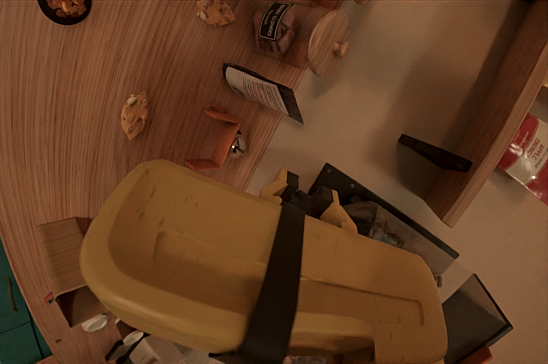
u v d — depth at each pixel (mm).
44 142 221
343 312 82
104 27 206
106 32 212
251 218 98
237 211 98
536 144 217
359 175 486
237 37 384
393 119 432
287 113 435
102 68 237
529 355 273
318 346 68
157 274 62
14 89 161
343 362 90
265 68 504
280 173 149
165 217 80
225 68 402
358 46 448
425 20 358
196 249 79
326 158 524
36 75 174
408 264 118
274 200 124
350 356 87
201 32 321
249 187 653
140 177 85
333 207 148
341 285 90
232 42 383
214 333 50
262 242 91
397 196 443
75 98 229
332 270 94
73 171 279
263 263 84
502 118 206
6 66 143
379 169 460
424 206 413
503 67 269
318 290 86
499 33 281
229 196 102
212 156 544
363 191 473
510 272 311
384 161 453
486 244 341
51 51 174
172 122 394
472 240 358
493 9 277
